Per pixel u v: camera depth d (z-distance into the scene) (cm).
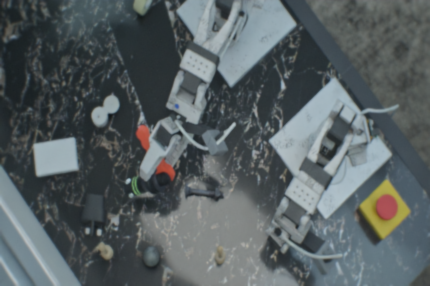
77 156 195.2
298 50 198.8
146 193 194.2
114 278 191.6
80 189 194.2
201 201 194.0
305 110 195.8
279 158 195.4
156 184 180.2
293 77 197.9
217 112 196.7
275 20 198.6
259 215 193.7
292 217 168.6
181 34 199.1
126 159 195.2
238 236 193.0
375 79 272.8
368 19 275.4
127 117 196.4
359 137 187.5
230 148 195.7
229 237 193.0
